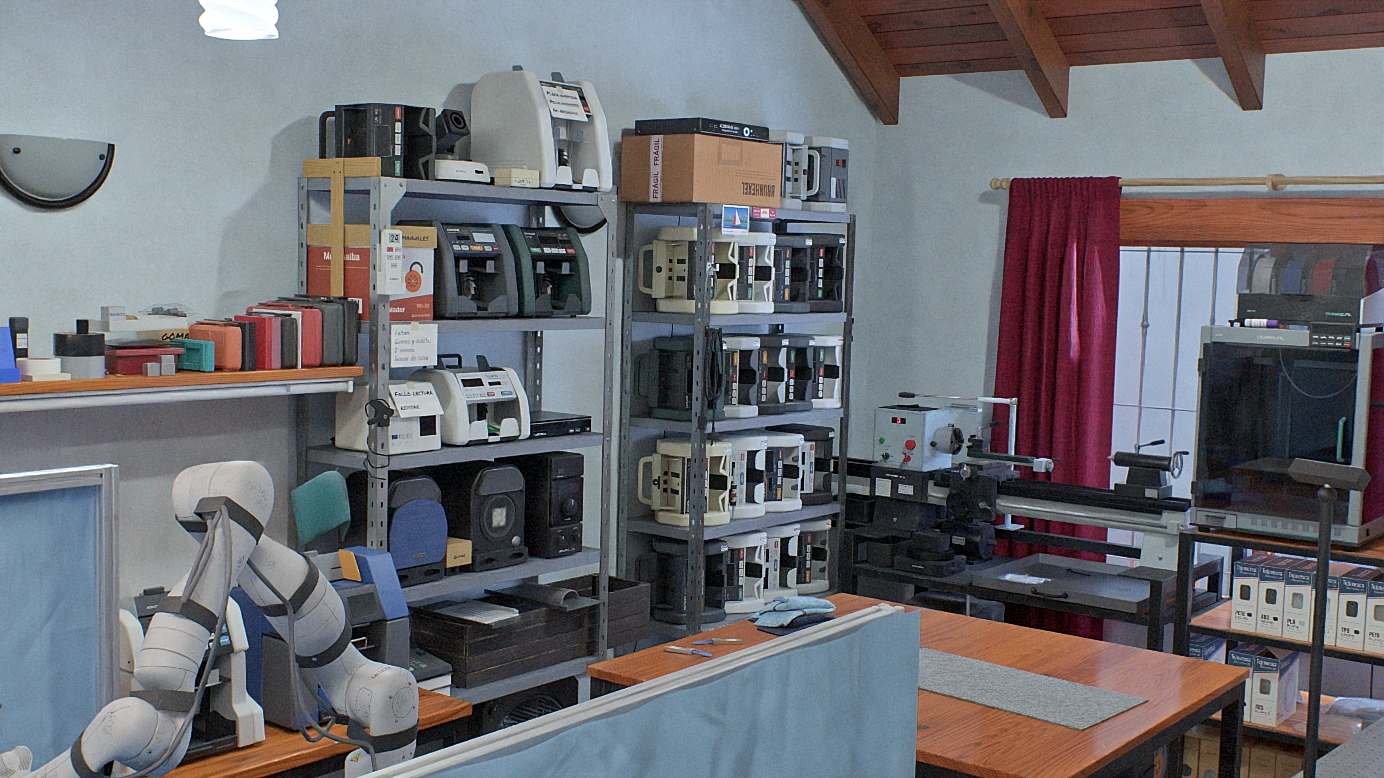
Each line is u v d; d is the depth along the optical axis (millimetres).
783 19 5598
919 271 6070
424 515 3957
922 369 6084
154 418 3645
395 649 3460
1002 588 5052
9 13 3312
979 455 5301
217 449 3791
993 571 5251
